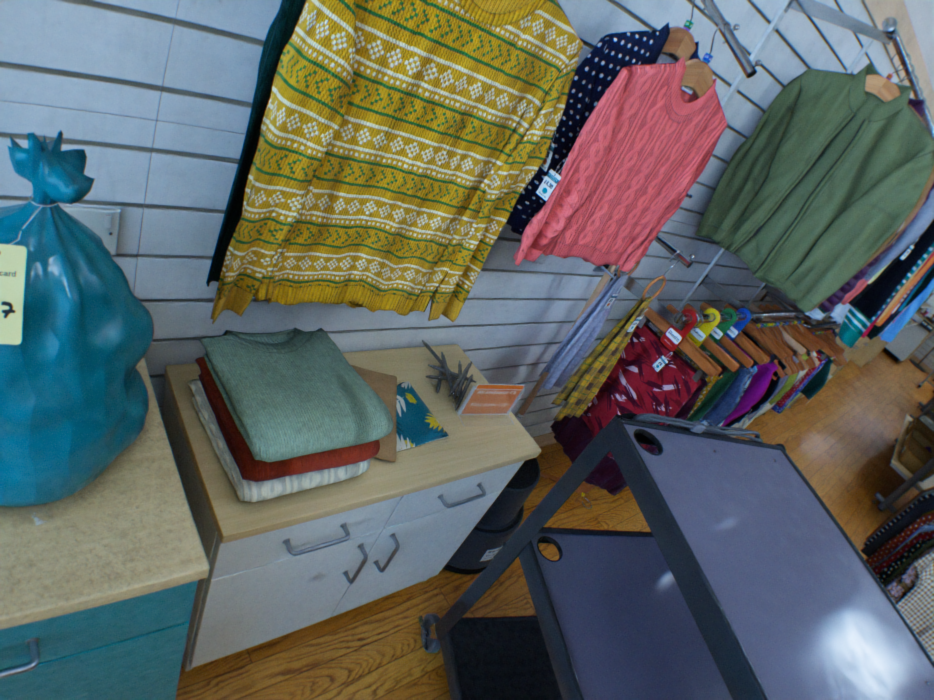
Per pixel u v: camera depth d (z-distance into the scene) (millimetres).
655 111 1032
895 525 2197
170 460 733
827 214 1515
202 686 1274
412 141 809
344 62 660
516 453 1355
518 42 785
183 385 1070
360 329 1382
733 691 703
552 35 809
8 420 499
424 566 1619
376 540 1278
